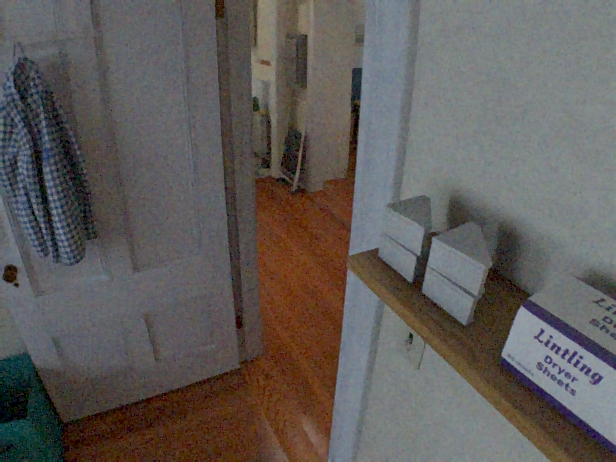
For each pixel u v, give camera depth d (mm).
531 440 325
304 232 3633
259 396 2060
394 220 529
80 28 1217
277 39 4002
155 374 1971
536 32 411
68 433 1793
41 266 1494
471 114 528
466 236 465
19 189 1296
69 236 1371
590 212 400
